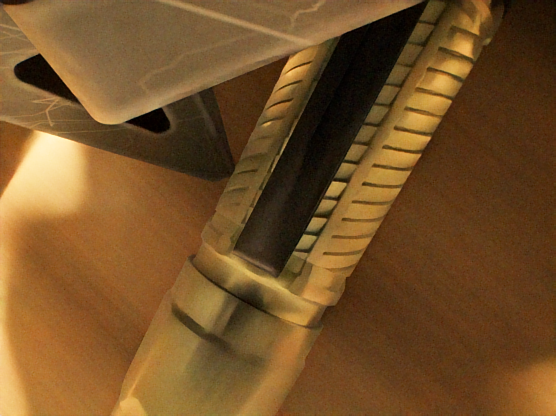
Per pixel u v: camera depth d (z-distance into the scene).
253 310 0.066
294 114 0.063
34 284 0.108
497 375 0.082
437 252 0.083
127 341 0.103
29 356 0.111
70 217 0.104
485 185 0.079
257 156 0.067
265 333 0.067
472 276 0.082
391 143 0.062
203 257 0.073
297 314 0.069
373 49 0.056
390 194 0.066
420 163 0.082
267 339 0.067
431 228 0.083
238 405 0.069
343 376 0.090
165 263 0.098
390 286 0.086
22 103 0.052
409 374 0.086
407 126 0.062
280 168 0.057
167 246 0.098
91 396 0.107
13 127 0.105
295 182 0.057
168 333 0.072
